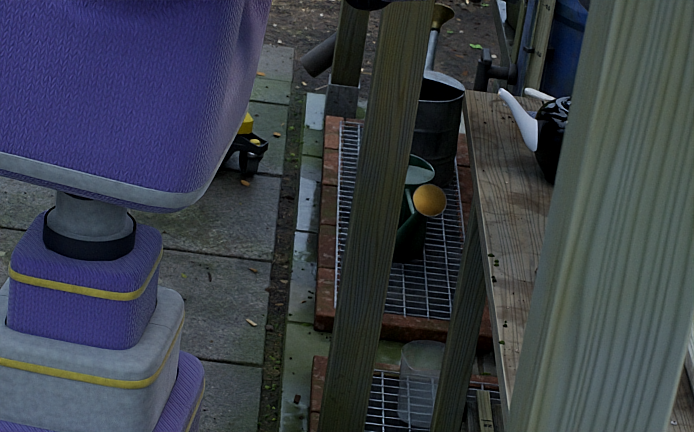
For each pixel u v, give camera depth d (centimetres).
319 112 506.7
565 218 96.1
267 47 549.5
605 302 96.1
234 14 226.8
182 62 226.8
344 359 313.0
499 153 267.5
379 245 304.0
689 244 94.7
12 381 257.6
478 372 387.0
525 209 250.6
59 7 225.8
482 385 373.6
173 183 234.3
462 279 295.7
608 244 94.7
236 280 410.7
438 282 413.7
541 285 101.1
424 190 390.0
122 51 227.0
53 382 256.7
